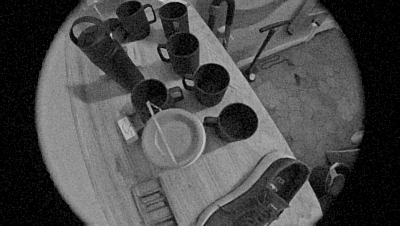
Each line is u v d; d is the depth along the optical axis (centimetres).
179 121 25.2
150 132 23.8
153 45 48.2
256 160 37.7
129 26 42.1
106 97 42.9
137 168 37.2
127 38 49.3
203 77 39.6
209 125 37.3
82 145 32.9
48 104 27.8
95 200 28.9
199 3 60.7
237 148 38.6
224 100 42.5
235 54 120.4
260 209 25.4
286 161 29.4
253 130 30.6
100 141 39.1
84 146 32.8
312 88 141.8
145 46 48.1
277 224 32.9
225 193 35.5
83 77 45.0
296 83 143.3
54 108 29.5
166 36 46.1
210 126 37.3
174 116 24.8
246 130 36.3
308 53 154.6
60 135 28.3
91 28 24.3
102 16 46.4
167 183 36.2
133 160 37.7
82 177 29.0
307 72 147.3
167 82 44.2
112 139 39.3
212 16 63.3
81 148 32.7
